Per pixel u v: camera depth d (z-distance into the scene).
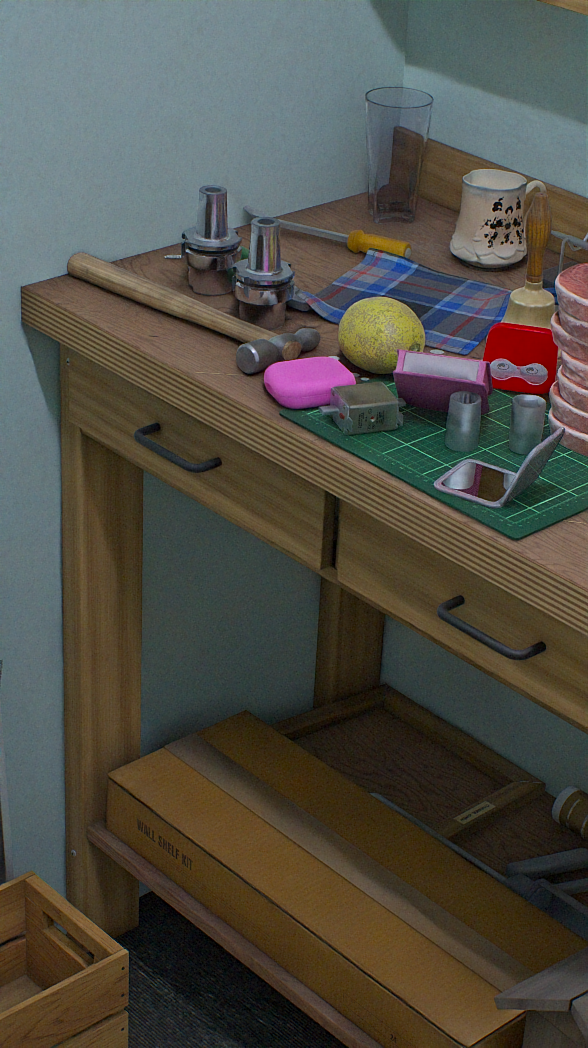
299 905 2.252
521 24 2.259
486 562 1.736
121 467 2.294
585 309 1.784
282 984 2.269
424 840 2.362
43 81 2.069
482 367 1.836
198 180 2.265
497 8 2.278
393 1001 2.144
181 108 2.207
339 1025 2.211
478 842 2.501
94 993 2.302
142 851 2.439
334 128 2.376
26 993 2.431
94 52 2.098
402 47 2.398
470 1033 2.088
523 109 2.294
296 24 2.271
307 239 2.302
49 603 2.368
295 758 2.492
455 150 2.378
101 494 2.290
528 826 2.533
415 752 2.660
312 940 2.224
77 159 2.138
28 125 2.079
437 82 2.381
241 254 2.148
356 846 2.347
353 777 2.606
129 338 2.045
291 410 1.912
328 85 2.342
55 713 2.447
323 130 2.365
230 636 2.609
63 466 2.278
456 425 1.843
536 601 1.704
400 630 2.733
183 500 2.451
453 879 2.303
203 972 2.571
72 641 2.377
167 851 2.396
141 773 2.450
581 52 2.207
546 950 2.205
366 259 2.248
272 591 2.630
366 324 1.954
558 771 2.582
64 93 2.093
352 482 1.837
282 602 2.652
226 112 2.253
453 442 1.852
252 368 1.971
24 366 2.201
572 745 2.548
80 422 2.194
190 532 2.482
